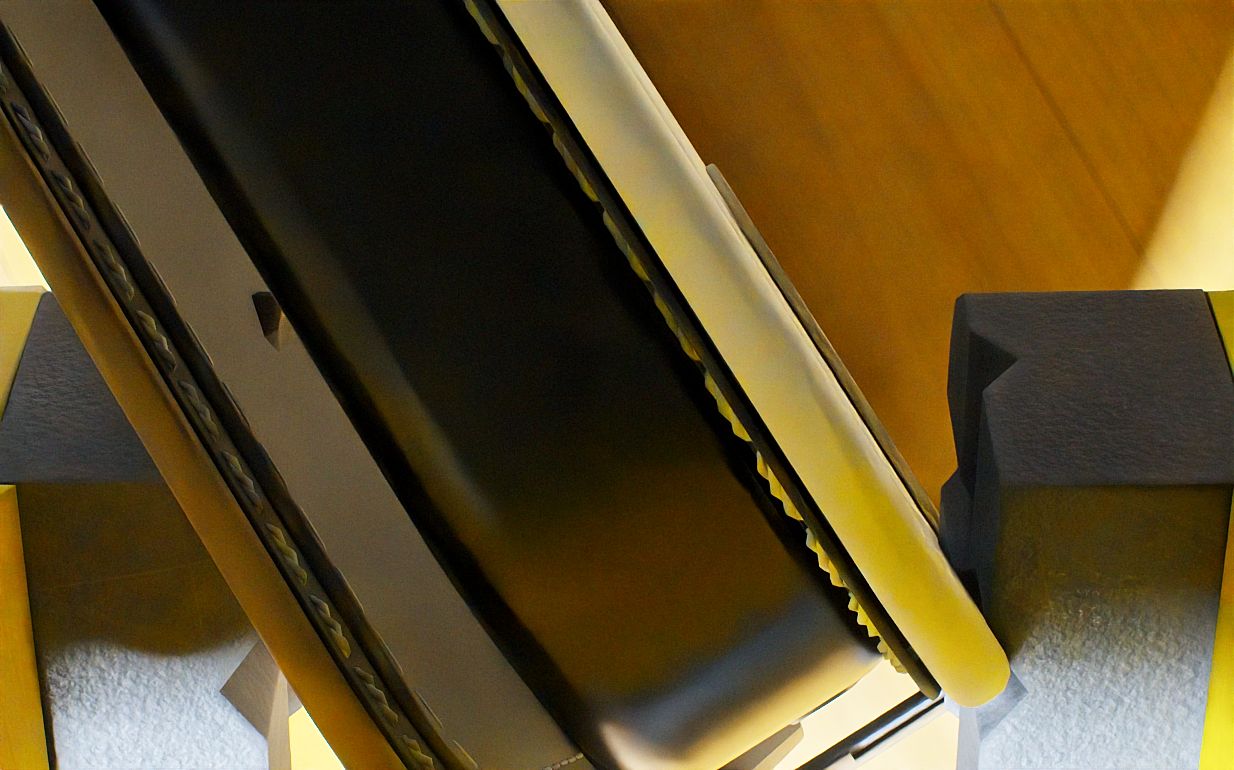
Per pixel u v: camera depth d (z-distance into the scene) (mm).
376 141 99
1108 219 261
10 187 99
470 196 99
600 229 99
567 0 98
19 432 111
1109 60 262
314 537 103
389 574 112
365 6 100
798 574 100
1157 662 112
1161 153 261
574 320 98
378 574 110
